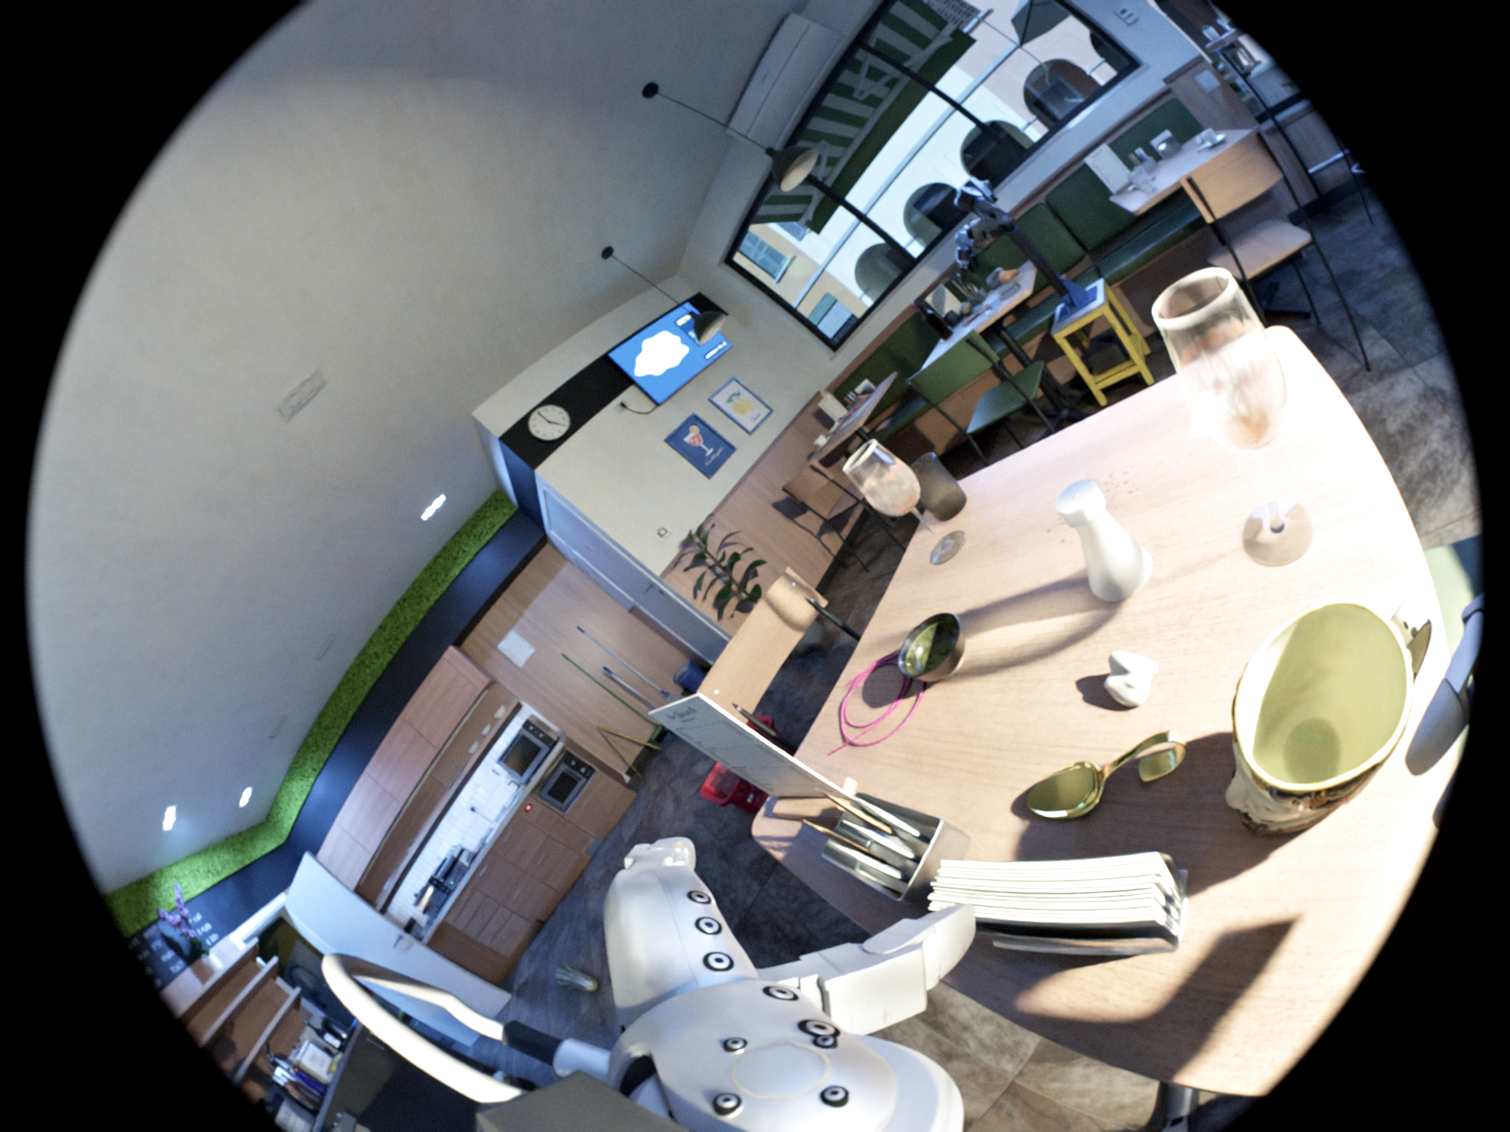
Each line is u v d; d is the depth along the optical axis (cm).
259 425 87.0
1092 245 143.8
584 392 274.7
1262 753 10.9
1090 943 10.9
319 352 98.1
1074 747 25.0
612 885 12.0
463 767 302.7
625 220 210.4
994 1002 15.0
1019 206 156.2
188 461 56.3
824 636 263.8
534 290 200.0
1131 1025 7.3
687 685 393.8
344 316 98.7
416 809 287.5
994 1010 14.5
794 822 46.3
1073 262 159.3
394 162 64.7
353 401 134.9
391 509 219.9
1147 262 108.9
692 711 40.0
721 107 162.7
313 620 189.0
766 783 47.8
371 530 210.3
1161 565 26.5
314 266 69.1
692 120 160.5
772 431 332.5
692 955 8.2
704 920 9.7
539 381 262.7
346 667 260.9
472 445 267.5
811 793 43.8
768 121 171.4
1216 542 21.8
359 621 251.0
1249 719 11.0
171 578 61.7
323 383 109.6
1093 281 139.0
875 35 118.9
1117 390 151.3
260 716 155.5
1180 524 26.3
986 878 15.8
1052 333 145.9
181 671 74.8
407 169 71.9
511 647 364.6
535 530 367.6
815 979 8.8
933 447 287.6
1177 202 90.1
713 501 297.7
